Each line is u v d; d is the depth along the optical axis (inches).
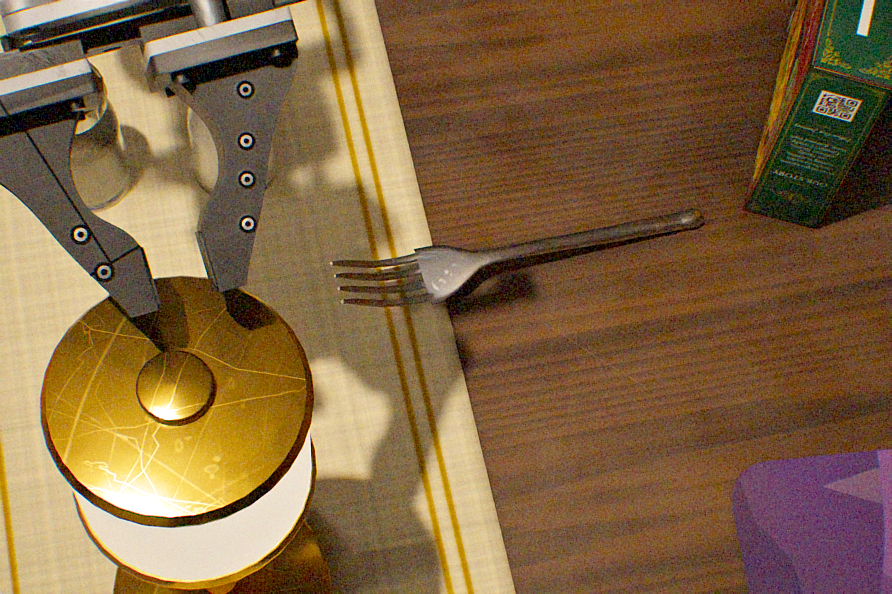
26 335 31.35
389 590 29.76
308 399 21.07
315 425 30.94
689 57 34.62
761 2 35.26
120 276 19.87
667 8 35.07
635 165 33.53
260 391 20.97
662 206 33.19
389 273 31.66
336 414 31.05
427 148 33.44
